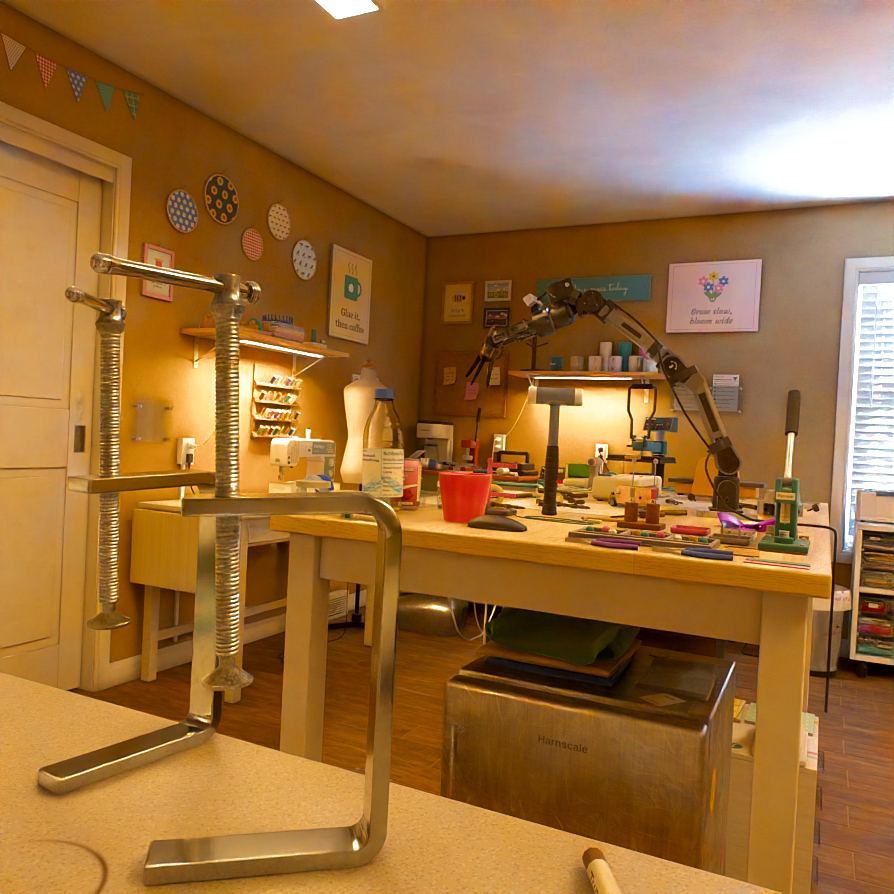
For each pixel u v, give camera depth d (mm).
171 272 243
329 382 4334
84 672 3026
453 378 5168
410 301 5114
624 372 4422
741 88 2895
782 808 1134
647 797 1266
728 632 1189
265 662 3504
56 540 2915
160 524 3050
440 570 1410
